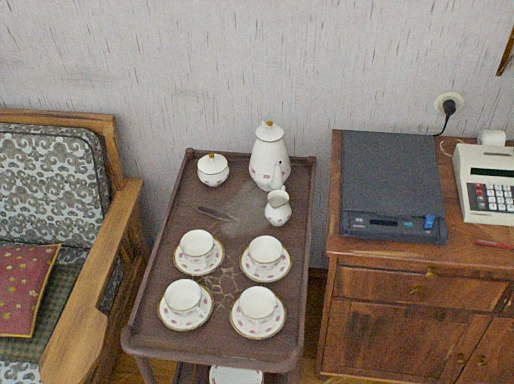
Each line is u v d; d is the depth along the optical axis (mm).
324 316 1528
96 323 1422
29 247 1634
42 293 1565
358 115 1584
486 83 1446
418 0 1304
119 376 1928
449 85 1466
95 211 1721
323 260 1814
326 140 1672
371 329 1553
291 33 1418
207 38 1464
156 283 1365
